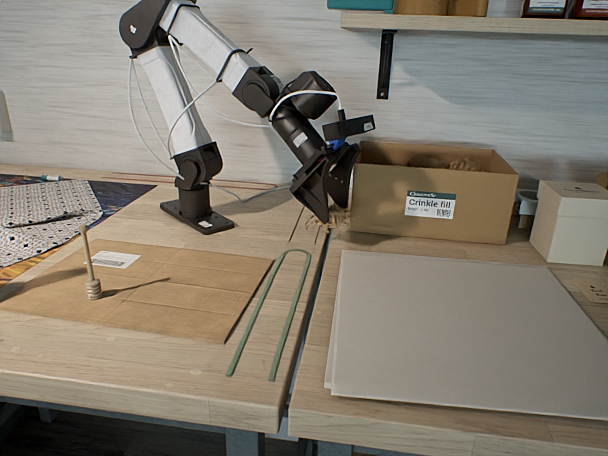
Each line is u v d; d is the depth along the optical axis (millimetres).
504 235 875
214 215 953
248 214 994
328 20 1069
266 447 1521
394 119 1129
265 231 909
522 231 953
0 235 805
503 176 836
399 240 889
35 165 1318
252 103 794
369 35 1068
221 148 1220
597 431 460
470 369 529
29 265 745
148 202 1045
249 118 1180
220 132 1204
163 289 681
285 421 1520
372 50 1079
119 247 810
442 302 664
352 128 737
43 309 622
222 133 1204
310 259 800
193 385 502
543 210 848
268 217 981
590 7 807
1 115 1248
